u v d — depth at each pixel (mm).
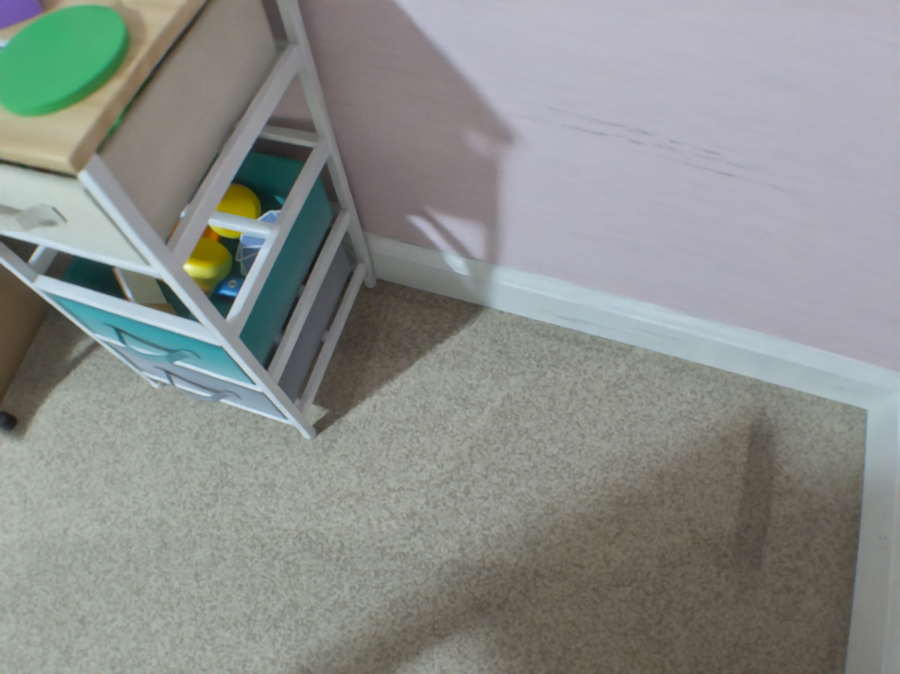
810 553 886
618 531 919
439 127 733
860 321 795
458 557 915
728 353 965
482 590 893
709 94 565
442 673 847
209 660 862
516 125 691
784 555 888
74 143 372
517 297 1022
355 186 900
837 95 512
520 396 1015
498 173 777
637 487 945
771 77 523
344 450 990
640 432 981
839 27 456
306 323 915
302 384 1040
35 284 710
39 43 404
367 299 1101
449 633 870
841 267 715
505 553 914
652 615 865
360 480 969
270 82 602
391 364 1048
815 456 948
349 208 897
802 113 544
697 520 919
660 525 919
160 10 424
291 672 853
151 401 1038
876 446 916
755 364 968
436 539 927
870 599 809
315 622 882
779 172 620
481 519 937
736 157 624
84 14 414
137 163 474
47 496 973
